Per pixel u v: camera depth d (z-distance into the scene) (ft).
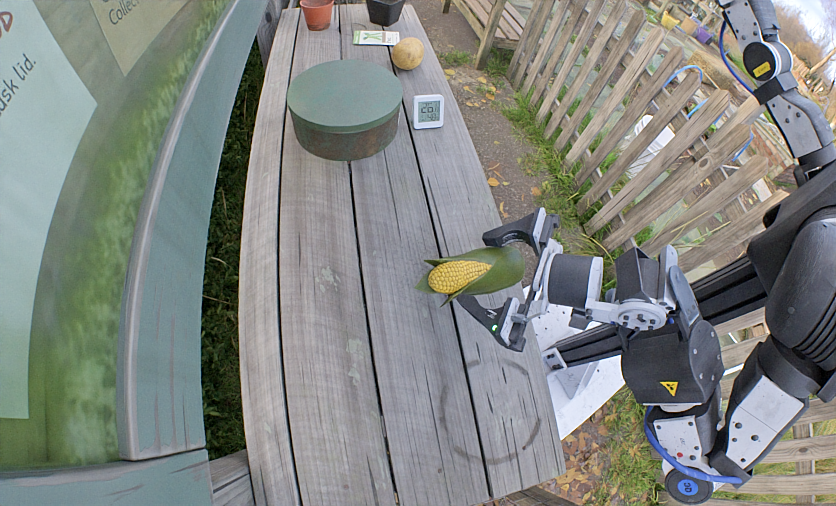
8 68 0.200
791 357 0.454
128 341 0.270
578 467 3.519
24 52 0.224
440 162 1.855
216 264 3.705
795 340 0.416
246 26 0.713
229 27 0.585
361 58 2.254
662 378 0.778
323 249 1.536
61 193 0.390
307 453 1.145
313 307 1.412
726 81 9.986
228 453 3.076
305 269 1.482
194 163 0.470
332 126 1.523
